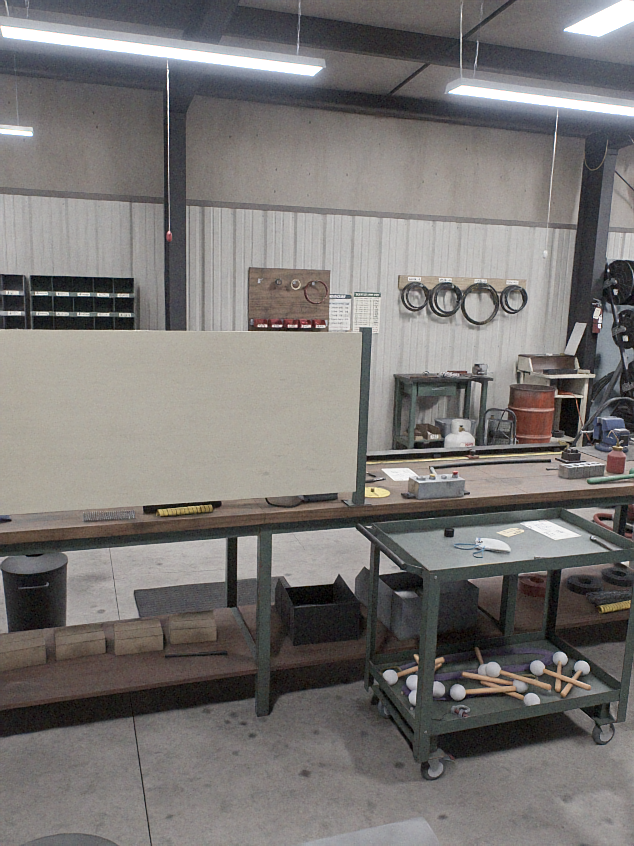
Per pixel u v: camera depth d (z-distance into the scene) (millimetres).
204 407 2650
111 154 6535
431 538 2861
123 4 5038
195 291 6898
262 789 2574
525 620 3464
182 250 6453
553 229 8012
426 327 7763
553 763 2763
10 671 2884
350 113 7156
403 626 3219
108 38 2582
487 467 3615
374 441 7803
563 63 6180
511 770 2716
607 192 7727
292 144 7031
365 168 7307
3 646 2913
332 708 3079
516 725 2997
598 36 5713
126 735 2855
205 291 6928
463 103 7366
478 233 7721
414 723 2578
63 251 6485
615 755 2822
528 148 7829
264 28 5362
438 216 7539
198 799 2515
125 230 6596
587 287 8059
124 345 2519
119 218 6560
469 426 7352
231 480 2737
